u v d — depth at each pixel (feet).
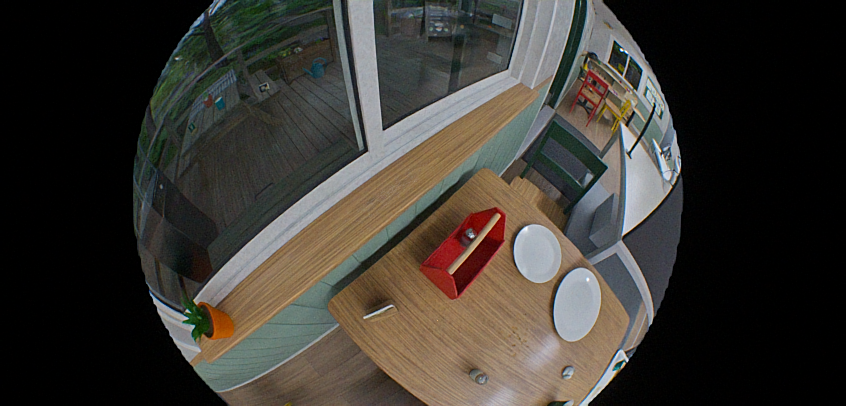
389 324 1.619
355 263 1.905
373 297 1.745
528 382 1.183
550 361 1.272
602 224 3.308
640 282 1.231
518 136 3.891
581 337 1.293
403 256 1.952
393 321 1.635
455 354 1.460
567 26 1.949
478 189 2.341
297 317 1.762
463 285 1.782
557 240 1.939
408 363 1.423
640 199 1.785
